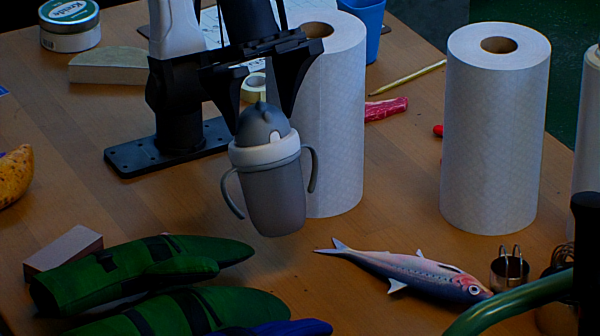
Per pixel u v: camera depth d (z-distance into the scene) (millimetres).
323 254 2013
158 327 1807
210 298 1849
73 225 2069
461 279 1904
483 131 1971
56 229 2062
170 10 2098
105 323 1813
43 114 2304
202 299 1844
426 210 2094
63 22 2431
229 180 2156
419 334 1878
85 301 1822
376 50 2414
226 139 2224
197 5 2145
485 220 2034
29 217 2085
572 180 1995
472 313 1537
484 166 1995
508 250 2018
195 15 2118
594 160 1945
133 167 2165
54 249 1976
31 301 1935
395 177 2160
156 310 1823
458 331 1532
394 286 1930
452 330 1535
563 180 2152
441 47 3636
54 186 2146
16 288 1957
